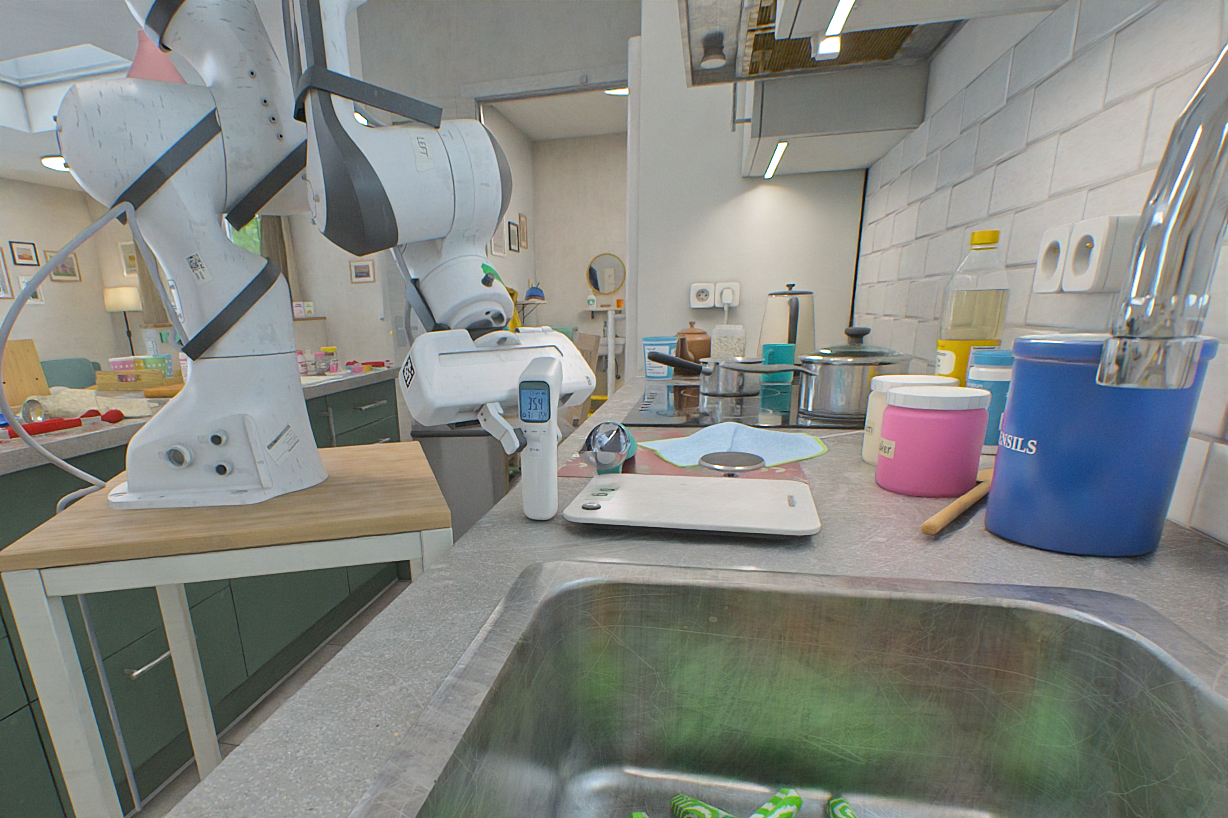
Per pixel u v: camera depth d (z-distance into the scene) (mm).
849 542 568
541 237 6227
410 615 462
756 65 1349
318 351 6937
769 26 1149
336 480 755
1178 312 208
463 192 590
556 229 6171
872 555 537
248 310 657
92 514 657
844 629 475
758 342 2054
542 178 6062
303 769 307
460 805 313
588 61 3020
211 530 591
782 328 1823
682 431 1092
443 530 625
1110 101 704
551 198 6097
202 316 651
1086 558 513
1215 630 397
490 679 373
